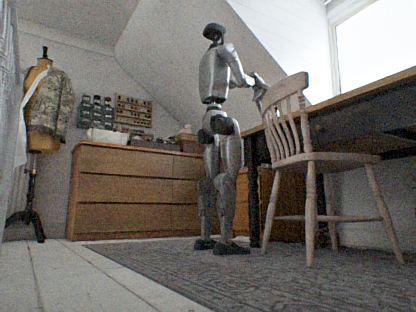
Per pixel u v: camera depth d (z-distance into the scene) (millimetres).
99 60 3086
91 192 2358
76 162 2482
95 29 2832
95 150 2423
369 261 1284
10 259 1391
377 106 1229
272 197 1527
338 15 2432
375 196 1296
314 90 2287
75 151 2604
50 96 2385
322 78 2362
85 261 1301
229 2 1964
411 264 1229
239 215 2370
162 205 2645
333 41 2466
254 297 709
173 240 2279
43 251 1673
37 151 2398
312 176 1233
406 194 1818
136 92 3240
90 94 2984
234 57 1632
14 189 2461
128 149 2595
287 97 1330
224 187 1500
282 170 1543
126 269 1106
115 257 1383
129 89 3204
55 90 2428
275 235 2199
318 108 1414
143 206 2555
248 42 2116
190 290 774
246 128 2893
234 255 1436
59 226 2650
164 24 2397
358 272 1031
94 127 2671
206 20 2156
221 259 1307
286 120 1583
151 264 1181
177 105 3205
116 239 2480
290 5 2293
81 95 2937
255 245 1772
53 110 2376
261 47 2093
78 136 2863
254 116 2694
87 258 1395
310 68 2303
